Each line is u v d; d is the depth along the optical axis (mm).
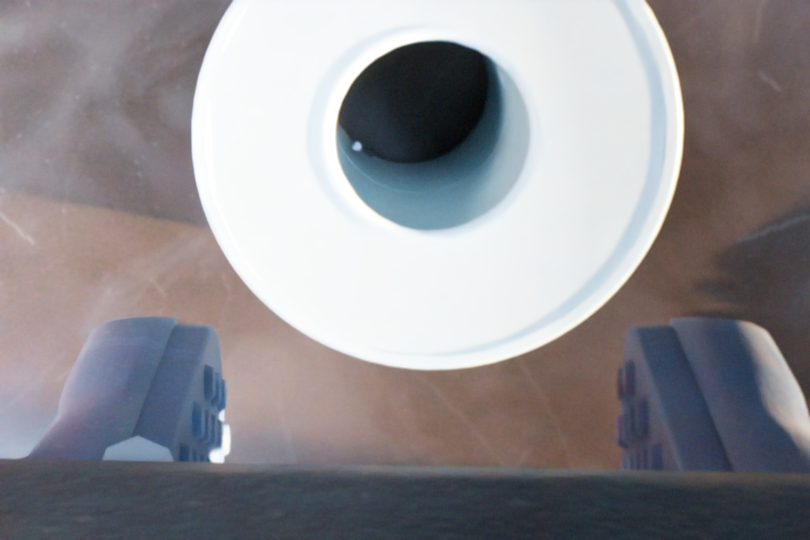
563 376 304
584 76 236
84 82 309
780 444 122
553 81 236
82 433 133
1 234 316
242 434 315
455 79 299
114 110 309
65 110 310
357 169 272
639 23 233
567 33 235
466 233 241
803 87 290
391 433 311
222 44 242
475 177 267
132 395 141
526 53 236
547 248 240
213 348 157
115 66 308
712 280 298
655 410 134
